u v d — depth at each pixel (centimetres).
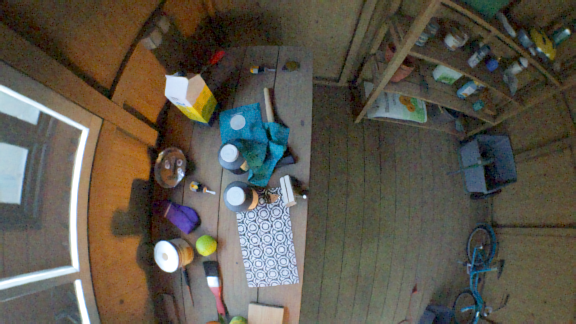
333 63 145.0
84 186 32.8
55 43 15.8
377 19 92.3
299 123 71.0
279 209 65.1
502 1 26.7
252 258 62.2
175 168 66.9
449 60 72.6
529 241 79.9
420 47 73.1
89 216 33.3
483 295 118.3
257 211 65.0
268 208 65.2
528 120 88.5
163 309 57.3
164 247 51.7
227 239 63.7
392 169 157.2
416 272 140.2
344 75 153.2
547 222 64.0
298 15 99.1
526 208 91.1
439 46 74.3
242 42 125.0
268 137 68.5
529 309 55.5
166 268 50.3
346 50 127.5
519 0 29.8
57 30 14.9
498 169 129.8
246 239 63.4
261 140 66.8
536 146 81.4
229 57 77.2
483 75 72.5
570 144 45.3
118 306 39.0
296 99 72.8
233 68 75.9
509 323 68.4
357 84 157.0
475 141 112.3
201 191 64.4
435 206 150.9
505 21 35.9
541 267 59.3
